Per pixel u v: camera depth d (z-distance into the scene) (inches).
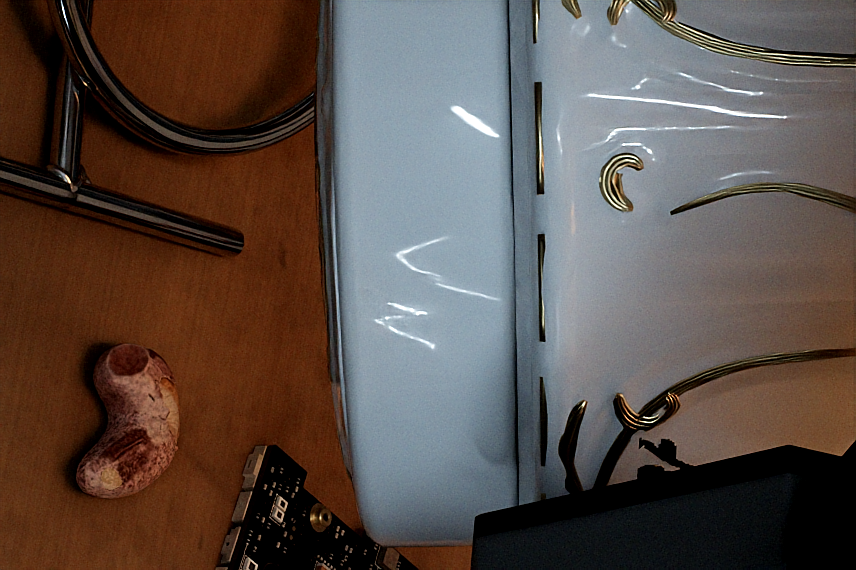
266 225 17.53
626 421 5.81
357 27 5.93
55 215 15.60
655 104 5.61
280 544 16.89
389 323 6.00
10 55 15.42
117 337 15.97
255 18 17.75
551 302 5.68
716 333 5.70
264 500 16.80
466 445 6.21
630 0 5.63
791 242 5.63
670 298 5.68
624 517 5.17
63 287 15.57
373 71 5.90
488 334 6.01
